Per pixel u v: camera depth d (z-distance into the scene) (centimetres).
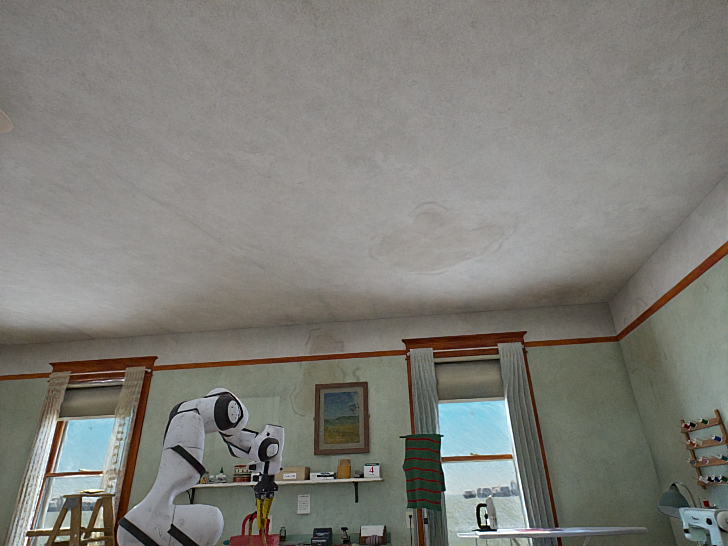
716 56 174.9
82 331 430.3
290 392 402.9
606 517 333.1
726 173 241.0
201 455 128.0
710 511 228.2
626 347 373.8
